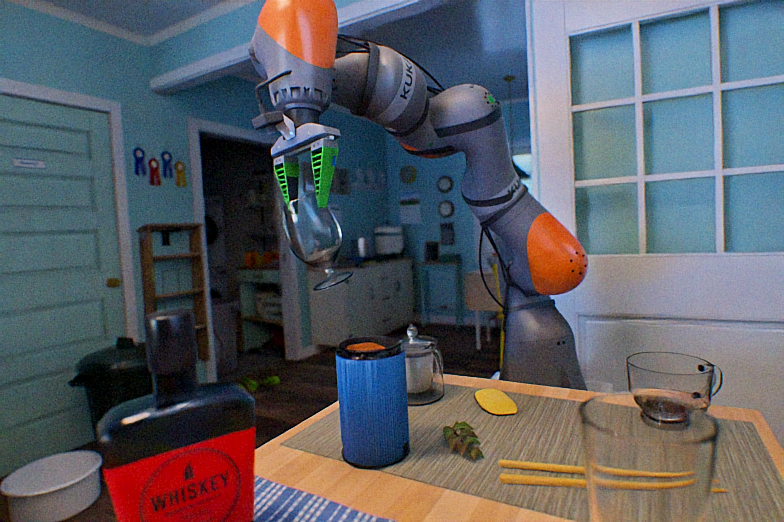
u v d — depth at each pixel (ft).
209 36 8.825
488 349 14.035
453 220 17.682
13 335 7.575
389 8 6.778
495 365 12.395
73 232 8.487
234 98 11.913
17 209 7.687
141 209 9.633
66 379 8.295
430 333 16.586
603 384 4.010
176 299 10.195
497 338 15.334
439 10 9.230
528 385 2.678
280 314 14.371
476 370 12.055
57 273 8.204
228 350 12.890
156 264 9.920
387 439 1.820
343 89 2.714
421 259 18.513
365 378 1.795
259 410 10.012
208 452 1.315
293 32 2.218
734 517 1.377
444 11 9.284
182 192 10.519
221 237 17.433
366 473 1.792
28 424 7.756
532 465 1.737
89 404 7.734
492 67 12.780
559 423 2.135
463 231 17.508
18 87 7.611
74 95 8.416
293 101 2.297
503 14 9.531
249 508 1.392
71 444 8.315
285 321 13.960
